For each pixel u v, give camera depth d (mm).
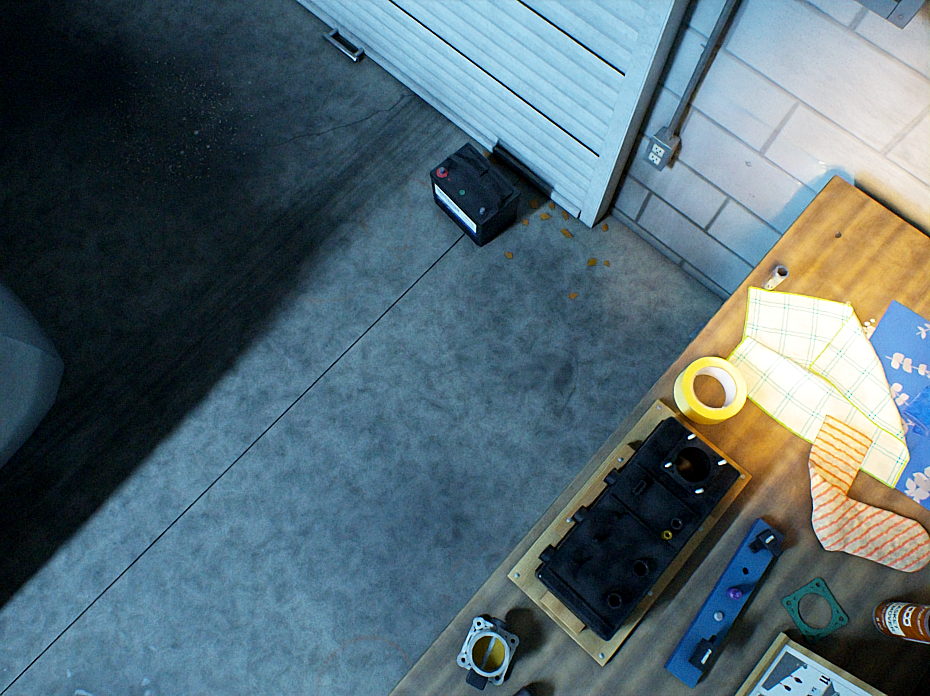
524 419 2138
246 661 1940
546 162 2256
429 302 2262
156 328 2251
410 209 2369
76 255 2336
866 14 1214
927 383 1254
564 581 1084
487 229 2223
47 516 2072
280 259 2319
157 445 2132
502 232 2336
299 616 1974
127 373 2205
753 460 1218
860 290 1313
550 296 2262
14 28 2636
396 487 2081
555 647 1131
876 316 1297
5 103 2531
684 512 1114
